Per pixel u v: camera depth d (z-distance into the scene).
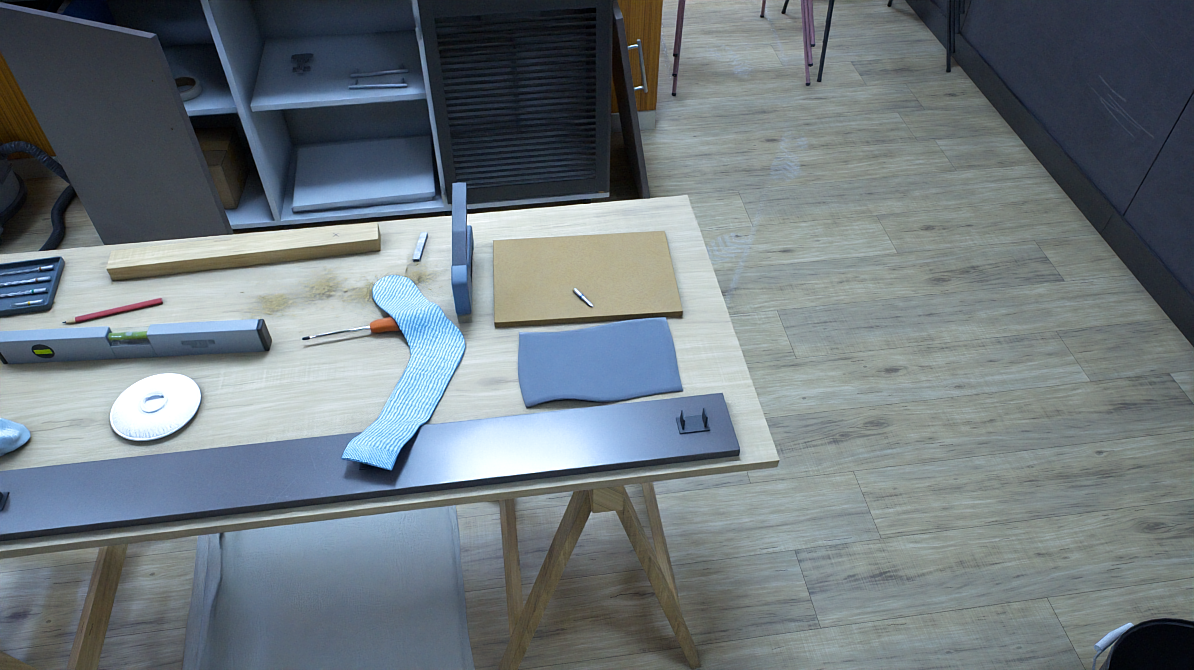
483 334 1.368
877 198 2.890
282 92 2.393
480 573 1.959
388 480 1.162
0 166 2.646
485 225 1.551
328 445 1.202
